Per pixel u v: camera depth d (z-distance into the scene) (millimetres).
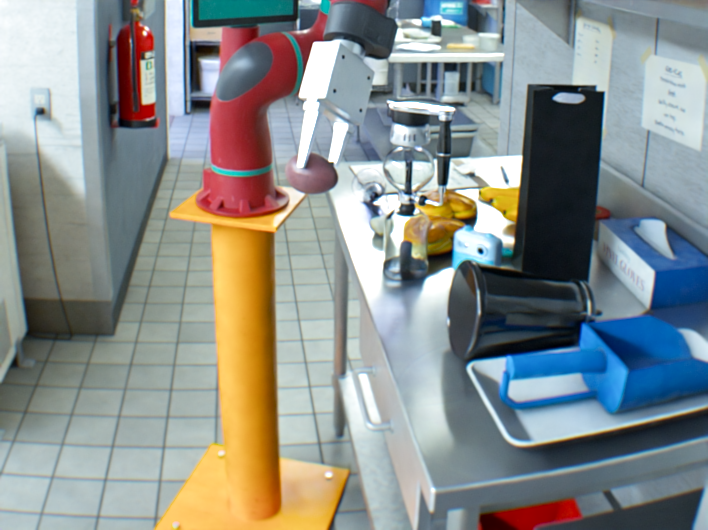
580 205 1275
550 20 1900
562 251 1281
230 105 1491
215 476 1817
